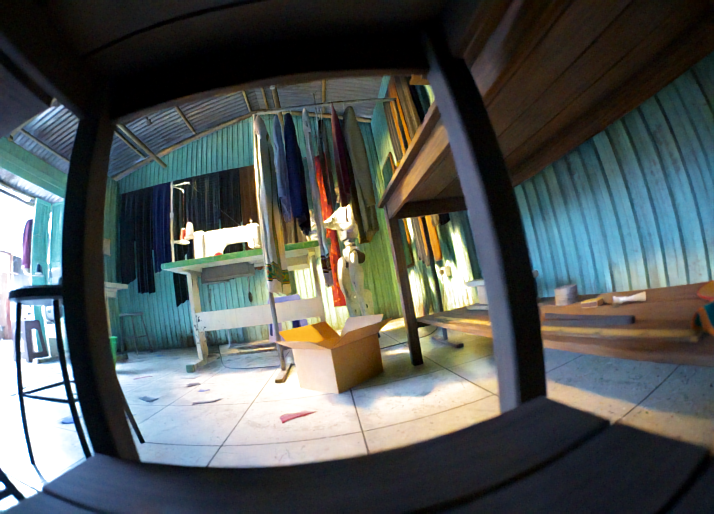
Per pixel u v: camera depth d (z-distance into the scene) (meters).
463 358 1.239
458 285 2.042
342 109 3.832
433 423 0.682
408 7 0.331
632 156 0.616
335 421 0.808
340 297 3.044
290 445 0.667
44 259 2.436
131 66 0.311
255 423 0.835
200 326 1.967
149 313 3.194
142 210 3.300
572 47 0.430
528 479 0.148
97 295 0.278
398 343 1.935
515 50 0.375
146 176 3.510
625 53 0.412
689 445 0.082
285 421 0.835
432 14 0.346
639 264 0.644
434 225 2.021
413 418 0.741
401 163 0.995
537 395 0.281
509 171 1.183
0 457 0.243
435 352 1.474
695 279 0.443
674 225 0.504
